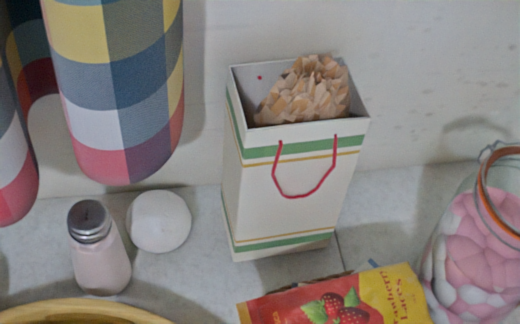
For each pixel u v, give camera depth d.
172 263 0.583
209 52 0.498
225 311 0.554
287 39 0.500
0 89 0.325
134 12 0.310
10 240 0.583
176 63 0.389
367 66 0.540
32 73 0.449
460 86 0.583
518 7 0.503
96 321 0.519
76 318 0.516
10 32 0.401
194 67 0.509
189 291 0.564
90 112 0.362
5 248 0.576
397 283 0.454
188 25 0.471
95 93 0.348
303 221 0.550
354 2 0.477
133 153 0.400
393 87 0.569
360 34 0.507
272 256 0.596
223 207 0.603
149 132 0.395
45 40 0.430
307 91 0.438
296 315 0.437
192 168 0.621
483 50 0.544
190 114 0.555
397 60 0.540
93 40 0.314
